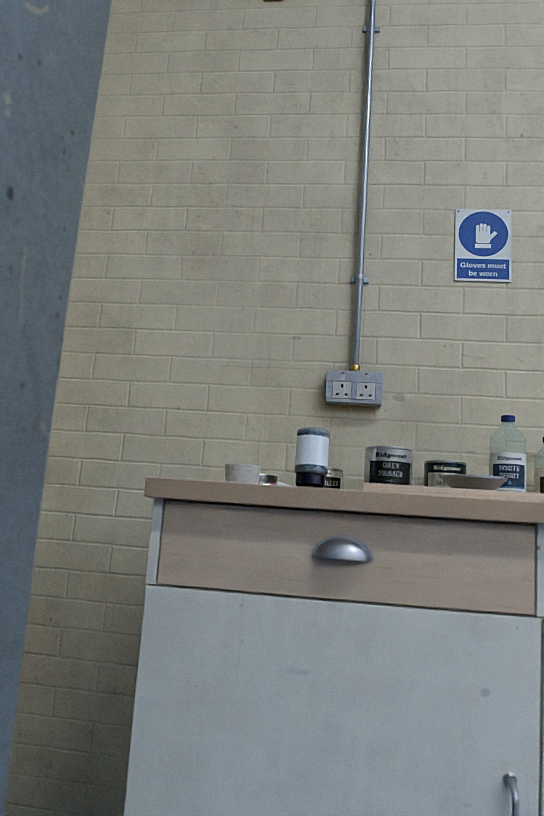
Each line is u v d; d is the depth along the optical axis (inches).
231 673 43.49
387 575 43.57
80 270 75.76
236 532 45.30
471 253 70.37
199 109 77.94
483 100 73.80
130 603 67.84
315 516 44.87
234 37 79.29
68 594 68.79
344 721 42.09
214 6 80.50
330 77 76.67
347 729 41.98
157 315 73.55
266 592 44.30
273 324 71.72
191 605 44.65
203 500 44.96
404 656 42.41
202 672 43.73
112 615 67.83
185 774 42.62
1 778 33.61
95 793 64.67
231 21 79.78
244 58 78.55
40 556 69.93
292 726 42.41
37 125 34.25
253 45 78.75
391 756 41.36
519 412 66.80
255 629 43.85
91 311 74.61
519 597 42.32
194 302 73.31
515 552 42.87
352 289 71.40
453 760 40.88
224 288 73.20
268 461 68.94
